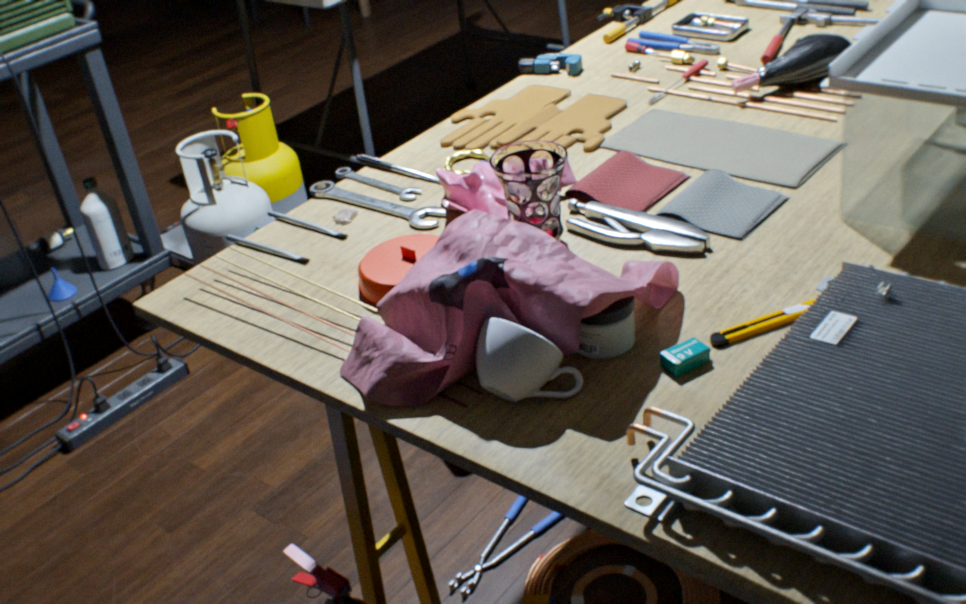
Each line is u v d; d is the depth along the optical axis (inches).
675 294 45.42
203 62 182.22
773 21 72.82
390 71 166.49
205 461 89.57
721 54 68.75
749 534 33.28
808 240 47.82
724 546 32.99
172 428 94.11
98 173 146.06
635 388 40.26
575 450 37.68
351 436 58.47
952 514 30.67
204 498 85.56
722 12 75.73
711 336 41.99
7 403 100.75
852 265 42.58
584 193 54.31
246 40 120.17
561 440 38.23
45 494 88.50
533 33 173.46
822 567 31.80
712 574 32.27
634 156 55.96
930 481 31.84
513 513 78.89
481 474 37.96
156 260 104.52
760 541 32.98
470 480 83.42
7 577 80.65
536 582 72.97
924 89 43.14
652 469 34.29
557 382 41.19
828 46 61.40
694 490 34.17
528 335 38.76
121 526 83.95
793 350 38.39
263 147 108.48
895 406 35.12
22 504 87.77
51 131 108.35
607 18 175.25
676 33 72.56
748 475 33.09
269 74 172.52
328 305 47.09
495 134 61.61
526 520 78.91
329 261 51.73
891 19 49.56
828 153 54.41
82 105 171.04
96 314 113.04
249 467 88.18
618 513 34.77
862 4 71.97
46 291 102.33
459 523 79.52
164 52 189.96
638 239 48.89
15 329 96.86
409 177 58.77
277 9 204.54
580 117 62.17
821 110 59.49
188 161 102.57
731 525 32.68
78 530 84.18
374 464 86.51
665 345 42.37
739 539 33.15
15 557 82.43
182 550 80.77
